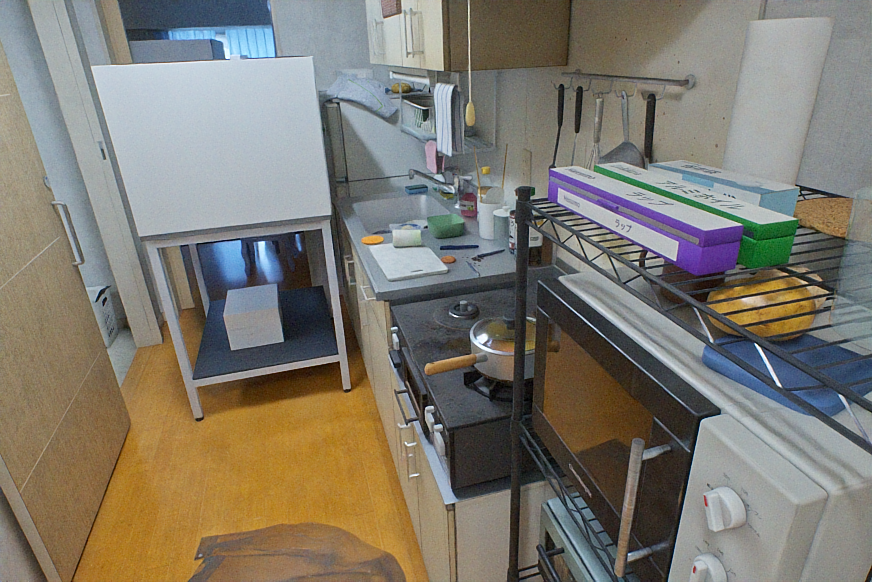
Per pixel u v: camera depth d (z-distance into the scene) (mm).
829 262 841
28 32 2641
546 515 1005
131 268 2902
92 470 1967
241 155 2034
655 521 595
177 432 2372
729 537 484
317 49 3022
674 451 543
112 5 2782
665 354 598
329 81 3104
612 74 1302
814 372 369
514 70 1829
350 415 2435
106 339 3059
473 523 1179
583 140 1473
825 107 811
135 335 3050
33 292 1740
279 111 2012
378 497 1984
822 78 808
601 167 768
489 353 1126
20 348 1613
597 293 748
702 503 513
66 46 2450
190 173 2009
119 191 2750
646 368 578
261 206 2128
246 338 2551
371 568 1714
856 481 421
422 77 1748
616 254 583
